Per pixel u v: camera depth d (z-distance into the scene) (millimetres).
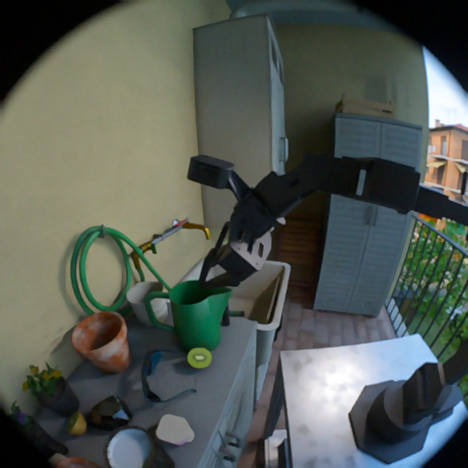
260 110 793
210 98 825
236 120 844
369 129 1085
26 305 315
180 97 741
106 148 480
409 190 136
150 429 315
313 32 1090
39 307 348
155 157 688
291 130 1598
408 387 273
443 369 212
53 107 293
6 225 262
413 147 1016
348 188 179
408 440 232
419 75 944
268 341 710
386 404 275
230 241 196
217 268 1187
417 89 1022
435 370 226
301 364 477
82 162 419
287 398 396
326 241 1541
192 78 783
